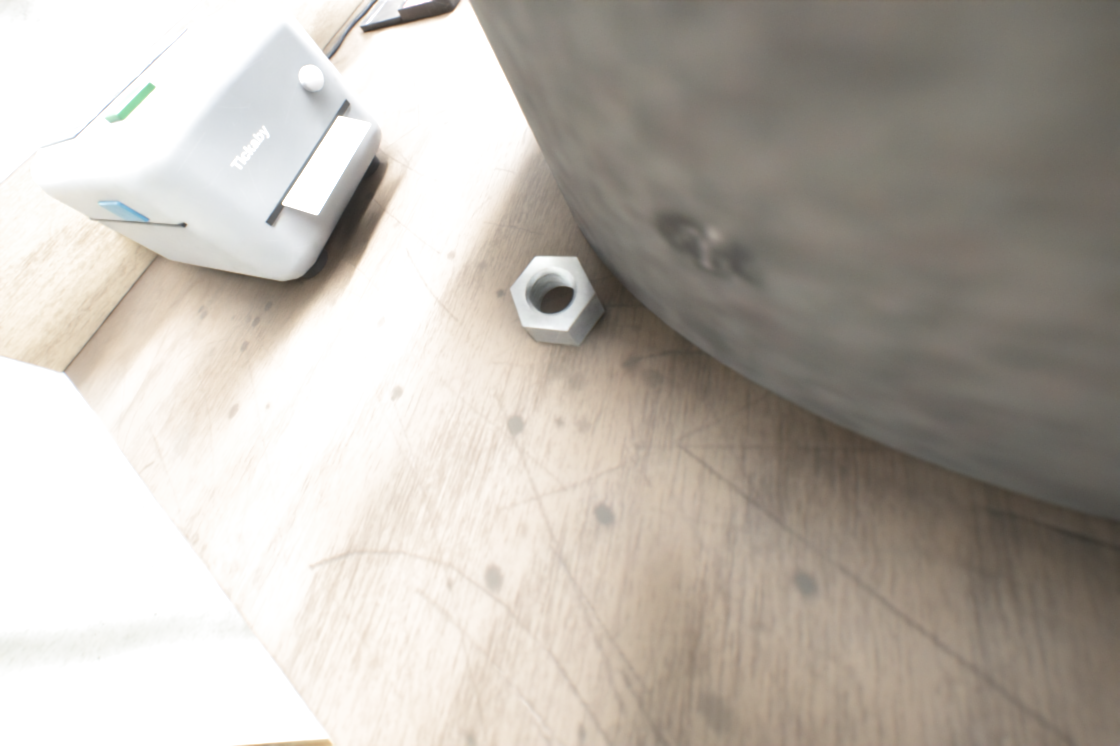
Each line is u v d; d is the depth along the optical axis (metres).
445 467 0.157
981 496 0.096
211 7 0.421
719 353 0.129
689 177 0.073
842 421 0.110
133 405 0.274
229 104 0.199
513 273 0.194
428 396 0.177
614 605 0.114
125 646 0.419
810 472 0.112
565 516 0.131
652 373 0.143
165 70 0.200
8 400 0.344
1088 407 0.060
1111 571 0.084
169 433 0.241
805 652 0.095
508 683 0.115
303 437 0.195
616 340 0.155
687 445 0.127
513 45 0.094
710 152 0.064
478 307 0.192
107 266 0.366
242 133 0.204
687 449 0.126
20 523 0.353
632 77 0.064
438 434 0.166
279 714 0.567
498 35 0.100
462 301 0.198
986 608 0.088
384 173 0.295
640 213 0.098
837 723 0.088
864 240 0.058
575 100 0.084
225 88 0.198
